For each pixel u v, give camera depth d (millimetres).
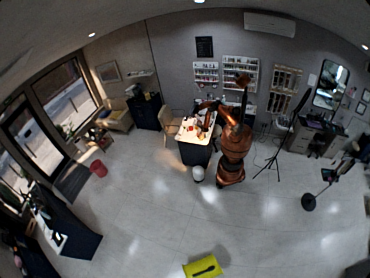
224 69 2197
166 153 2945
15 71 533
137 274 1307
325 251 862
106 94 3763
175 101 3169
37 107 2019
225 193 2145
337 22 346
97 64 3014
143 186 2437
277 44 1555
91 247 1460
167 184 2418
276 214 1690
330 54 1110
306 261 932
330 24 530
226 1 1040
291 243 1270
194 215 1958
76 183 2584
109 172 2748
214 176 2408
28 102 1748
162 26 1978
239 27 1620
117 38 2341
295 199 1757
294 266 971
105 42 2466
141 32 2149
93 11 582
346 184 1470
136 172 2681
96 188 2472
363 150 1338
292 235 1356
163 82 2895
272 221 1630
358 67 792
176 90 2943
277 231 1491
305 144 2139
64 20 444
